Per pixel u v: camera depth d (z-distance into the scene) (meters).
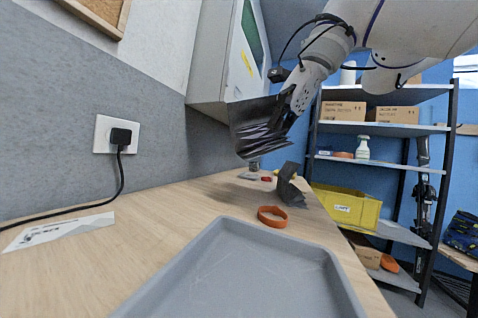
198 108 0.464
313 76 0.239
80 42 0.187
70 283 0.095
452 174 0.974
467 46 0.131
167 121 0.377
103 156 0.245
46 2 0.148
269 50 1.488
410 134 0.983
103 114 0.236
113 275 0.111
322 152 1.161
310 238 0.214
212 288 0.113
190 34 0.405
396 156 1.158
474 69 1.010
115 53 0.237
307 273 0.140
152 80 0.318
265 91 1.536
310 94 0.273
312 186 1.427
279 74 0.300
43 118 0.165
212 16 0.394
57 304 0.080
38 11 0.144
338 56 0.218
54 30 0.159
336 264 0.129
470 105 0.931
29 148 0.156
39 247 0.118
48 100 0.167
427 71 1.056
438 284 0.828
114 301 0.091
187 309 0.093
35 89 0.154
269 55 1.517
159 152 0.366
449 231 0.857
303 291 0.119
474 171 0.914
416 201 0.987
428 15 0.136
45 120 0.167
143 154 0.323
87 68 0.202
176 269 0.111
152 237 0.171
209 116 0.569
